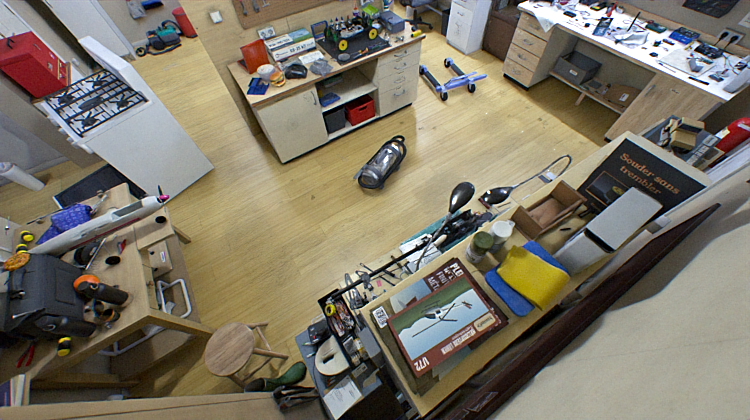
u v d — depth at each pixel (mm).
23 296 1270
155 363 1947
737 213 743
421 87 3702
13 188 3058
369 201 2760
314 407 1228
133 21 4395
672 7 2584
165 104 3747
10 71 2399
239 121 3494
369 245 2504
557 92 3525
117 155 2305
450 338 667
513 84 3650
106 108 2264
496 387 814
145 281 1653
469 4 3578
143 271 1631
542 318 1212
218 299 2302
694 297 488
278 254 2496
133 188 2708
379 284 1561
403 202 2735
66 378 1553
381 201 2753
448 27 4048
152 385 1991
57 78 2591
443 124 3304
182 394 1954
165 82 4027
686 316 449
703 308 435
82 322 1357
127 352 1943
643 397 347
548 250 837
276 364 2028
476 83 3696
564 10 2929
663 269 754
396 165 2774
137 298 1524
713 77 2217
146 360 1910
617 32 2652
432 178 2878
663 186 700
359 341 1409
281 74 2369
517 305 696
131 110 2235
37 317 1273
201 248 2562
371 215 2672
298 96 2516
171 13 4569
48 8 3855
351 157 3085
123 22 4343
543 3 3033
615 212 688
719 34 2400
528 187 2767
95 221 1546
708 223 853
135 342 1956
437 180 2862
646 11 2726
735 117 2577
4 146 2871
